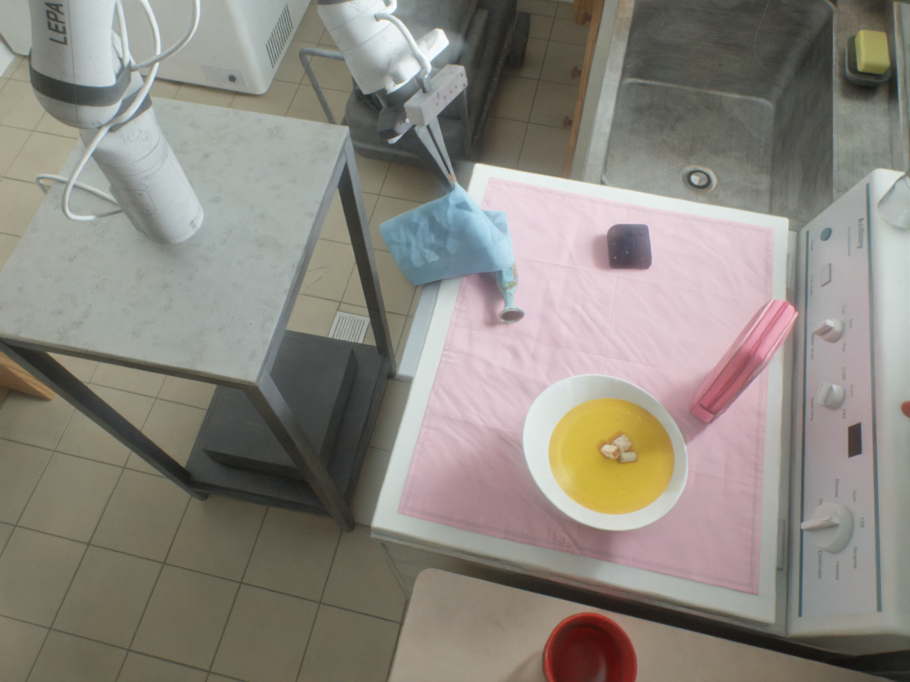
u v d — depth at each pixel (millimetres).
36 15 701
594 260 1046
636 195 1100
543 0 2676
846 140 1229
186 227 1039
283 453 1626
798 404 959
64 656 1671
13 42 2472
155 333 985
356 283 2123
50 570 1760
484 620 855
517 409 942
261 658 1664
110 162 893
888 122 1246
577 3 2560
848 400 863
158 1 2156
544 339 988
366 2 777
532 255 1051
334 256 2167
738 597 834
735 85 1598
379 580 1740
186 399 1961
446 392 954
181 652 1672
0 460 1888
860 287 908
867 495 784
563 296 1019
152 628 1696
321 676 1646
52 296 1013
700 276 1032
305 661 1660
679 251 1052
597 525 780
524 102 2443
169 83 2502
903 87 1237
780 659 832
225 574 1750
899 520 745
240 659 1664
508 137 2373
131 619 1706
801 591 838
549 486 814
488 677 827
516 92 2465
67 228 1066
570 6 2658
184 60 2353
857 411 841
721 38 1510
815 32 1433
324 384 1702
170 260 1039
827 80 1320
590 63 1689
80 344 978
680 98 1617
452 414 940
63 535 1798
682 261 1044
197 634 1689
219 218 1072
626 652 765
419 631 850
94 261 1039
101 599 1727
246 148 1133
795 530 884
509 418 937
